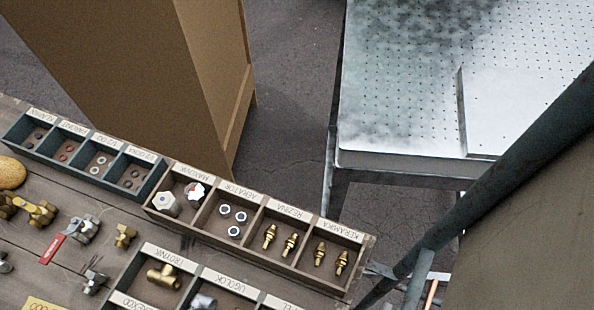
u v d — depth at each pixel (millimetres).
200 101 973
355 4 642
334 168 610
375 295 646
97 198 518
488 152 516
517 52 601
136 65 886
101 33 810
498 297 218
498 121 536
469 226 333
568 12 634
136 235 495
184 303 435
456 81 580
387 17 631
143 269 476
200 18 874
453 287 305
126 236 476
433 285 561
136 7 731
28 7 777
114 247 491
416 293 374
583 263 155
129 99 1017
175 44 804
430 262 388
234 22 1126
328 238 482
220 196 506
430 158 541
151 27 771
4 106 576
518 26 623
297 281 474
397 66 591
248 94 1389
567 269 164
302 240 490
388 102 565
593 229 158
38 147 510
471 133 528
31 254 488
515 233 232
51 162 506
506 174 243
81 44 852
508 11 635
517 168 234
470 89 557
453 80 580
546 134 203
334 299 466
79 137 525
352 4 642
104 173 494
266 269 480
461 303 273
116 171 511
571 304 151
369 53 601
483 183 267
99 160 534
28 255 487
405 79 581
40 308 461
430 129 546
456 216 316
